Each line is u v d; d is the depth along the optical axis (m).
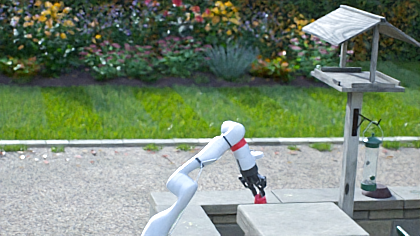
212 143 3.768
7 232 5.883
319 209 3.178
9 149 7.771
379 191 5.421
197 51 11.172
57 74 10.944
